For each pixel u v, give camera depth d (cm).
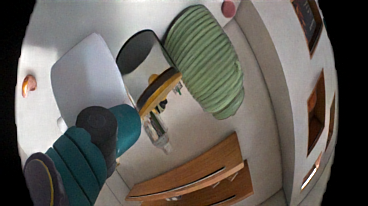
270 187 80.7
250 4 32.1
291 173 42.1
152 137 38.0
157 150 121.6
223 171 62.1
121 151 6.7
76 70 5.3
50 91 5.9
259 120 73.5
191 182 77.2
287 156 50.9
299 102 29.1
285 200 54.6
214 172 67.0
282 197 62.6
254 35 47.2
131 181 173.0
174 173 110.6
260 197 89.2
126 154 150.6
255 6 29.8
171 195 85.1
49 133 7.8
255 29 42.0
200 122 93.9
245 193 60.4
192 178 82.0
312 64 17.2
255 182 87.6
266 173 80.0
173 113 101.1
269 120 69.3
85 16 6.2
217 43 19.1
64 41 5.3
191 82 23.5
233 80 20.3
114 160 6.2
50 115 7.2
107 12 8.5
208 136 94.6
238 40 65.5
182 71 24.2
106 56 7.3
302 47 20.5
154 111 39.7
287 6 18.9
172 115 102.0
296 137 33.1
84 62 5.9
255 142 79.0
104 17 8.6
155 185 117.6
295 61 26.1
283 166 65.5
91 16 6.9
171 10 17.9
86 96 6.1
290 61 28.1
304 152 29.3
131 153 144.0
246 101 74.8
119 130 6.5
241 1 37.9
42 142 5.8
